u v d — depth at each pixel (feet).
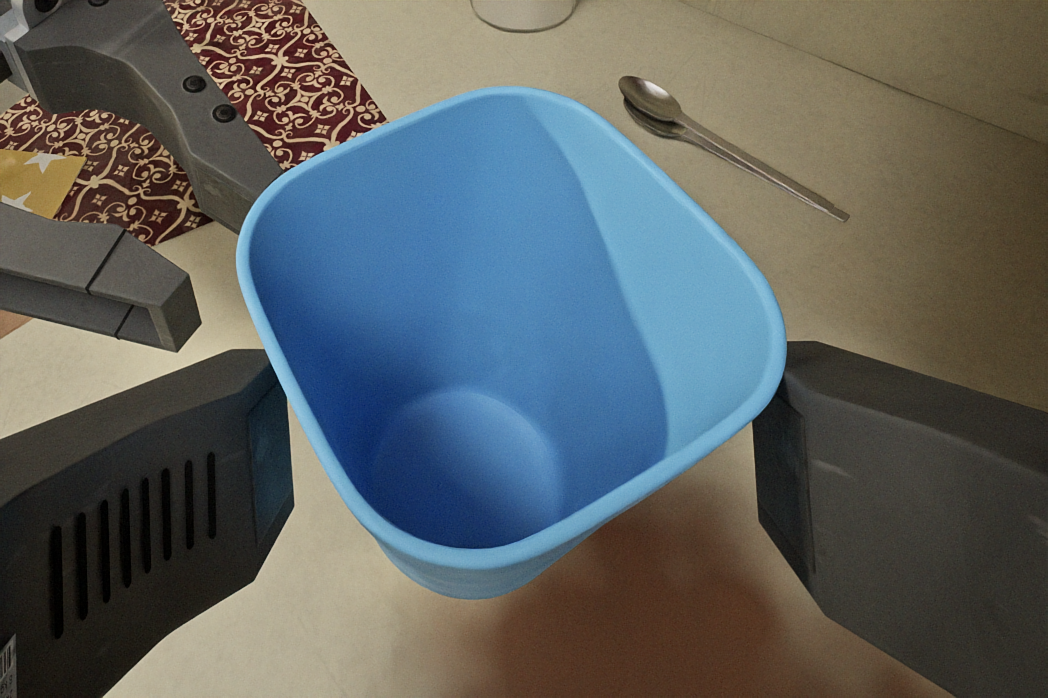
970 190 1.253
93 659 0.246
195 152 0.539
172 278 0.478
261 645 0.931
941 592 0.231
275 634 0.937
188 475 0.288
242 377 0.329
